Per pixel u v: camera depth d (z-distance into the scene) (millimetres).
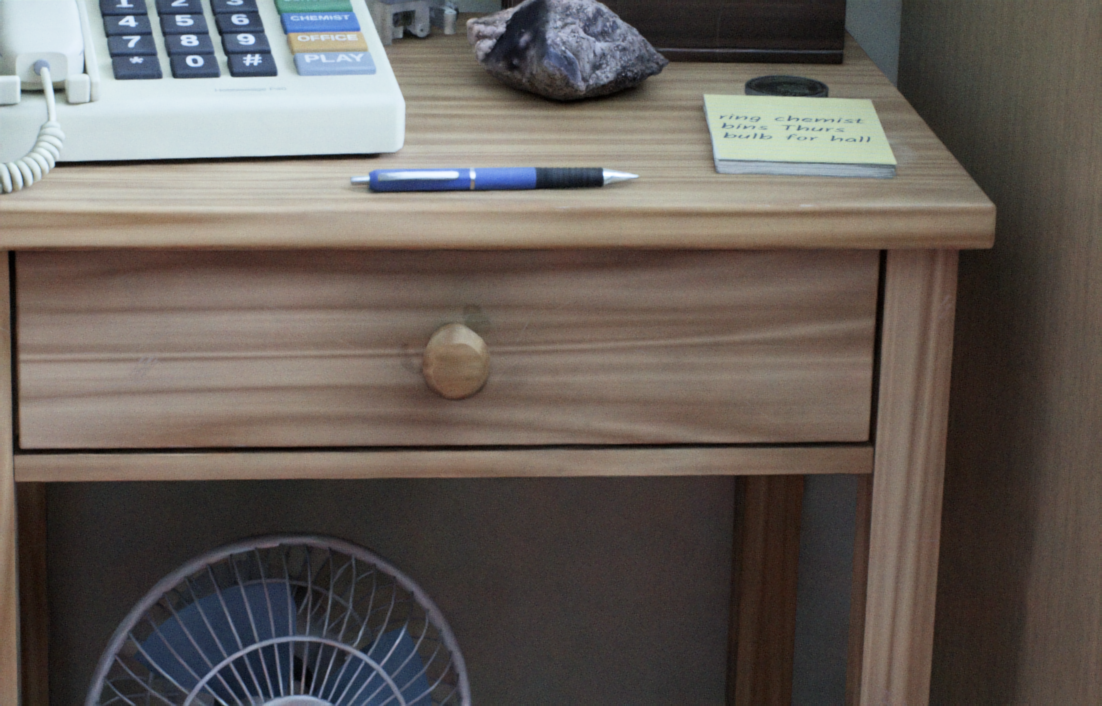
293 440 1552
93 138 1542
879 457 1587
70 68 1536
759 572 1968
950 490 1802
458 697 1772
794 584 1973
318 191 1522
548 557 2018
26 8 1548
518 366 1554
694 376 1565
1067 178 1562
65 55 1532
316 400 1548
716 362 1565
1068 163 1560
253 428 1548
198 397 1541
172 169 1550
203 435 1547
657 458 1578
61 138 1518
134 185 1522
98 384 1534
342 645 1704
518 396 1558
